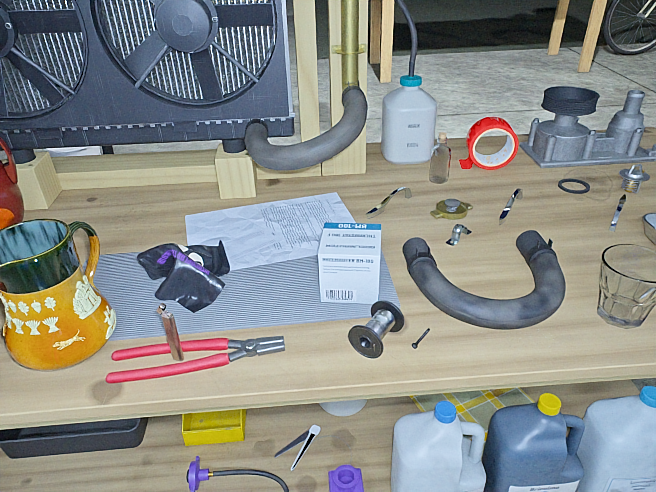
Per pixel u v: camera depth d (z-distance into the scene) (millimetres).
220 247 817
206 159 1107
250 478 1188
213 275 743
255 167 1069
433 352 674
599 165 1123
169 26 802
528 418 1014
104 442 1235
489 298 703
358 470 1116
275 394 628
